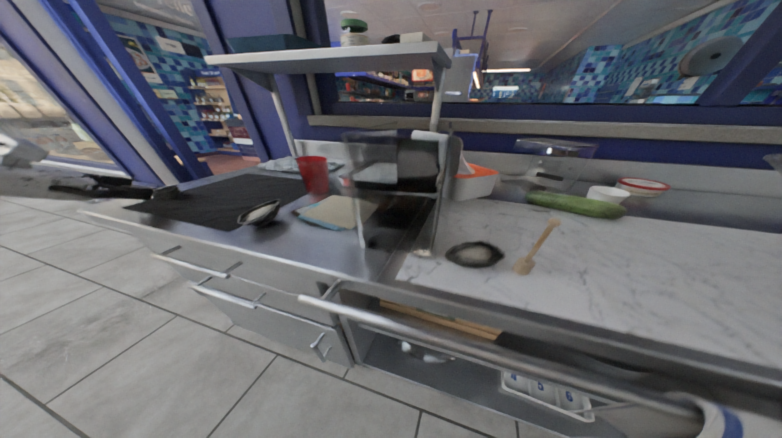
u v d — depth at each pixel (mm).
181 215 407
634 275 275
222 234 351
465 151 694
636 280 267
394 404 729
